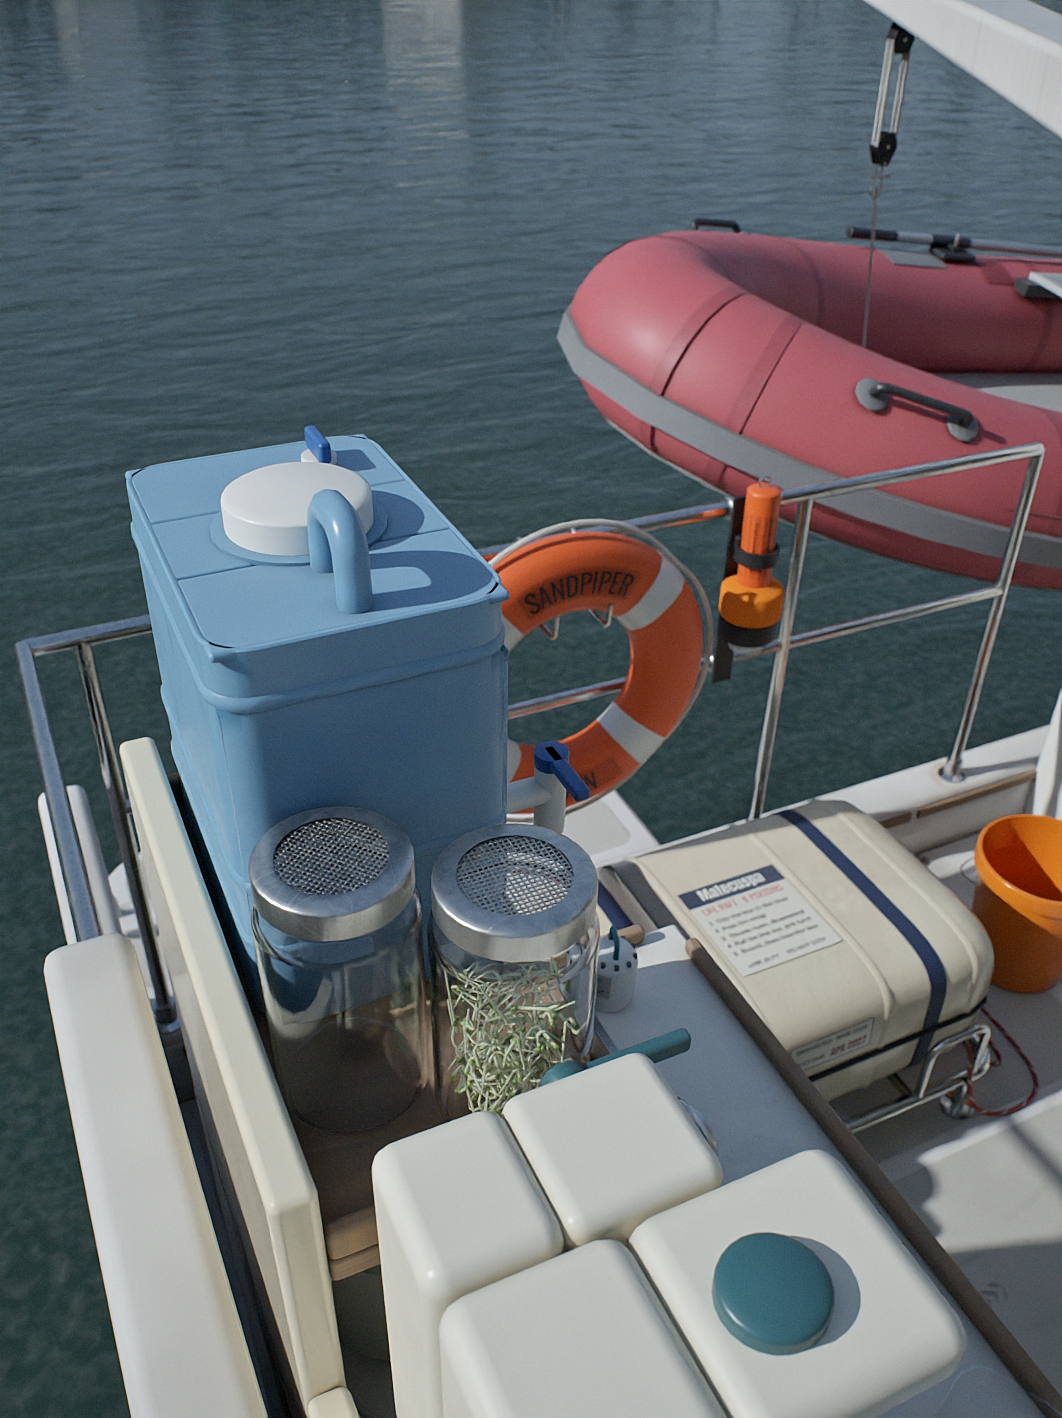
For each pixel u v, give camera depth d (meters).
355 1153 0.644
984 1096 2.149
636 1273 0.487
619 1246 0.498
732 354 2.596
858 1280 0.483
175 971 0.837
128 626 1.642
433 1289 0.484
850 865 2.085
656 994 1.154
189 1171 0.779
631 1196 0.515
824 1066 1.887
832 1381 0.450
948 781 2.655
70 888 1.216
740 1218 0.506
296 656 0.577
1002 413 2.665
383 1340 0.834
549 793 0.853
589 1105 0.552
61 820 1.299
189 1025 0.835
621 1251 0.495
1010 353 3.931
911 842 2.663
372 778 0.637
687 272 2.713
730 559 2.022
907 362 3.773
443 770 0.655
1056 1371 1.742
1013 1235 1.924
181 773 0.800
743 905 2.001
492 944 0.552
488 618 0.616
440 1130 0.541
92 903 1.203
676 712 2.036
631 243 2.980
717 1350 0.461
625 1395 0.445
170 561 0.635
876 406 2.562
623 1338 0.463
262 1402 0.667
